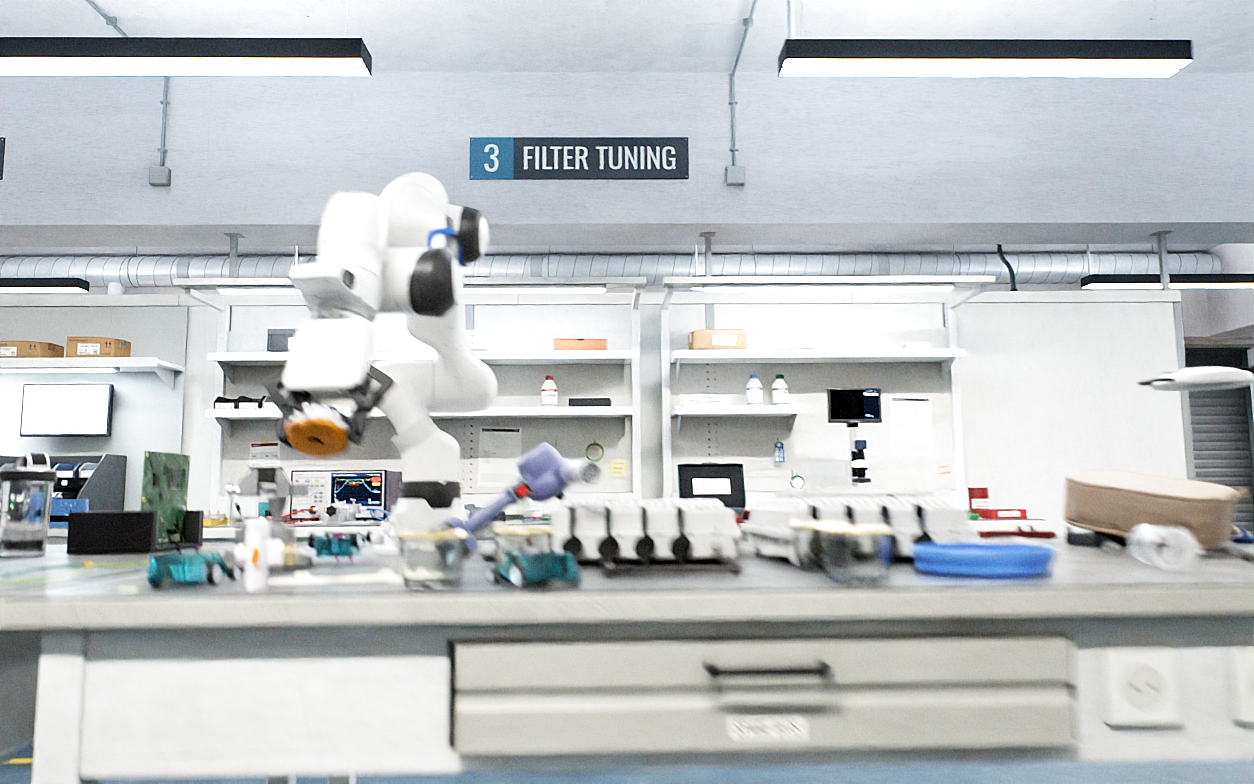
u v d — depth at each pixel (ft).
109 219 14.279
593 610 3.227
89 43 9.731
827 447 14.416
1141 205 14.660
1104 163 14.731
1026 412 14.702
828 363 14.729
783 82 14.779
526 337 14.522
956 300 14.324
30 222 14.247
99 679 3.274
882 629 3.353
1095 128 14.798
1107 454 14.649
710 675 3.179
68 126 14.442
